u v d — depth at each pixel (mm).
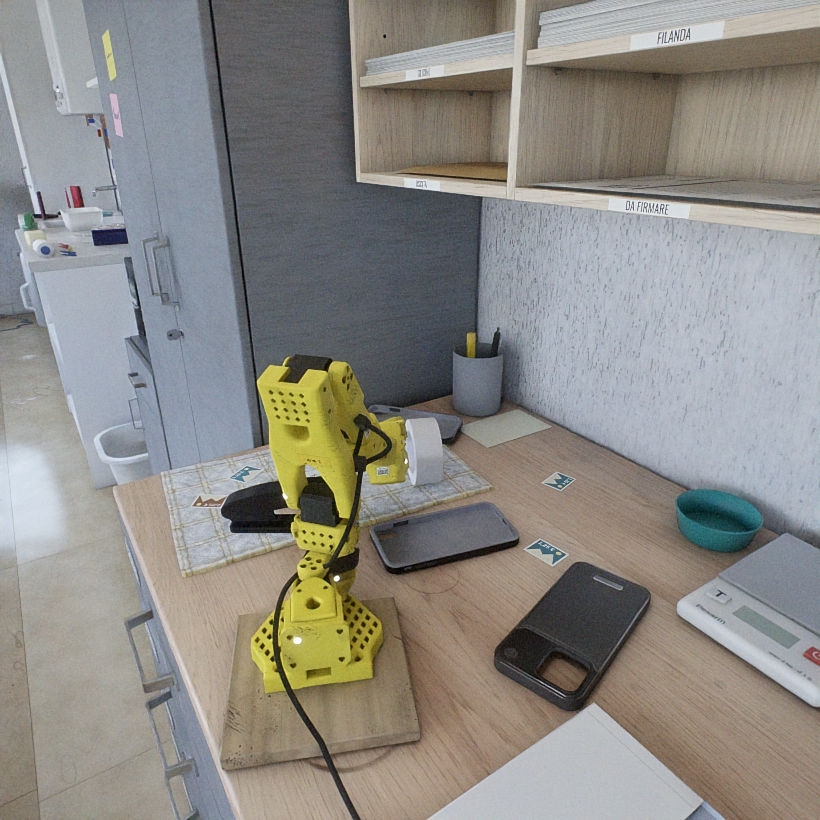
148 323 1484
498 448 895
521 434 933
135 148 1154
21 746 1414
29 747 1412
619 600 586
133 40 981
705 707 490
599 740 446
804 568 602
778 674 500
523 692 505
